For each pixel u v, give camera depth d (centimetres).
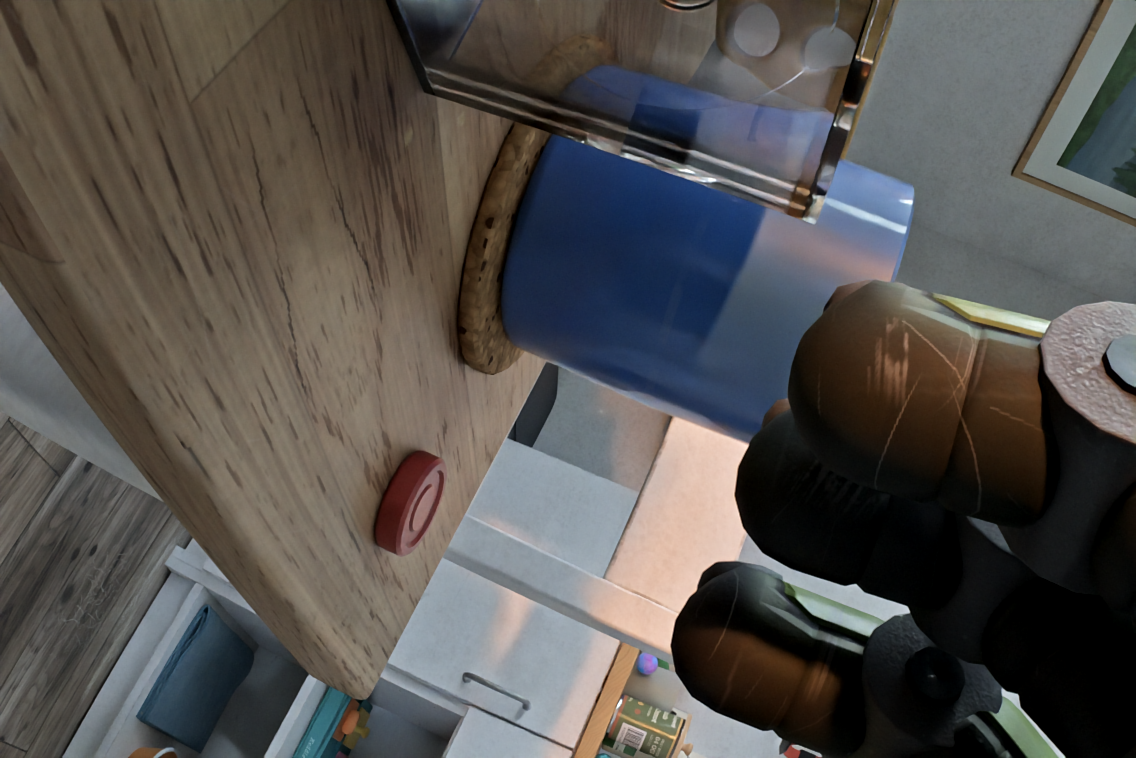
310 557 20.4
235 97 12.0
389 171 17.4
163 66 10.4
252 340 14.8
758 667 8.1
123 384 12.5
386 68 15.7
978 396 5.6
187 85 10.9
